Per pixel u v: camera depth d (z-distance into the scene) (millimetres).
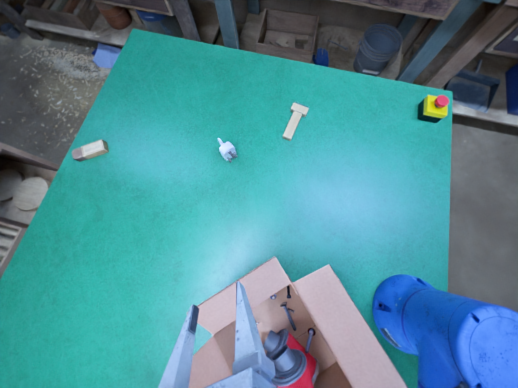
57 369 610
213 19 1740
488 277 1366
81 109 1683
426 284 614
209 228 712
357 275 675
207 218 721
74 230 711
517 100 1463
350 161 774
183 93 849
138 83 861
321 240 703
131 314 646
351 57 1642
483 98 1544
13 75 1765
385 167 768
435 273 677
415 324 494
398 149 787
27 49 1835
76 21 1642
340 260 687
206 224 716
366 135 801
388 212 727
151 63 886
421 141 795
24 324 639
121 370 609
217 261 686
